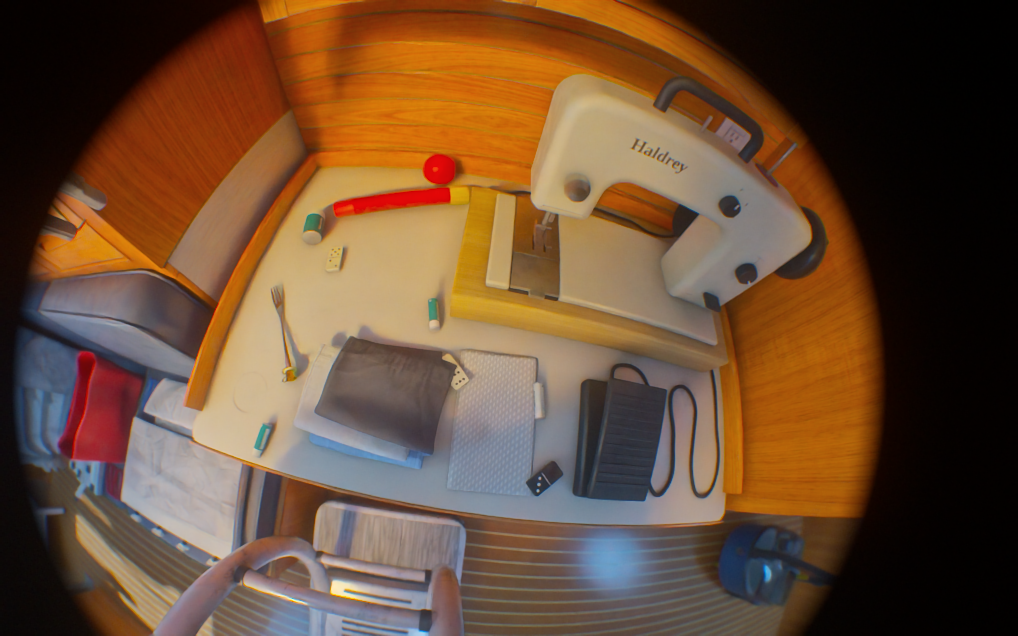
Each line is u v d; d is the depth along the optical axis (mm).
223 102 217
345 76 305
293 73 283
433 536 804
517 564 954
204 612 213
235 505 525
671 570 934
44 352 414
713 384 380
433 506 326
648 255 354
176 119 166
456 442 345
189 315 320
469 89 327
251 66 216
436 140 438
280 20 175
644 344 348
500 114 366
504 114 364
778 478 244
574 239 350
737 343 369
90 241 169
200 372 331
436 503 327
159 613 744
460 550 796
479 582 932
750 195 144
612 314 334
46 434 448
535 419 352
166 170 194
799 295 228
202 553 516
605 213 468
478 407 357
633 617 878
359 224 435
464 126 401
